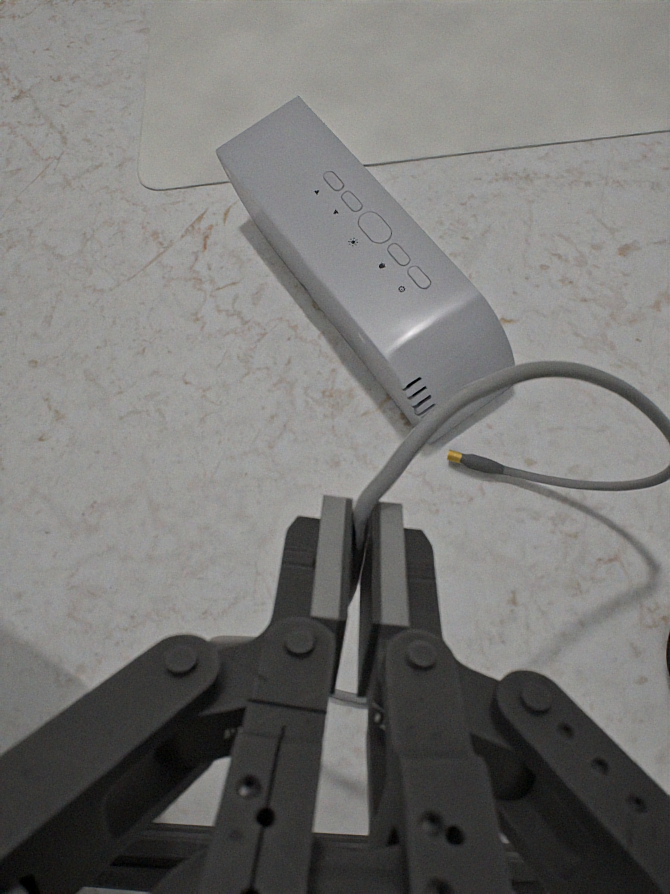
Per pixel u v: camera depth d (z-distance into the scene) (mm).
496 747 101
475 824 80
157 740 92
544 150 344
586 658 267
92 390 339
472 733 102
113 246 365
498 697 102
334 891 77
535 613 275
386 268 282
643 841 86
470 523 290
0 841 76
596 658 266
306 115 315
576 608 273
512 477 294
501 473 289
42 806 80
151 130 385
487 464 287
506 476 294
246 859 74
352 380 319
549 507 287
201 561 302
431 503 295
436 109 360
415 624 118
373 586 120
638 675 262
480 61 366
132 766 90
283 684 99
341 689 277
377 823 99
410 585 126
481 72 364
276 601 119
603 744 97
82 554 312
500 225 334
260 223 330
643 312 309
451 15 380
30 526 320
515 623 275
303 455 311
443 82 365
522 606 276
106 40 417
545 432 298
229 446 318
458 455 292
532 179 340
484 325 273
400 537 132
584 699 262
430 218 341
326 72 380
